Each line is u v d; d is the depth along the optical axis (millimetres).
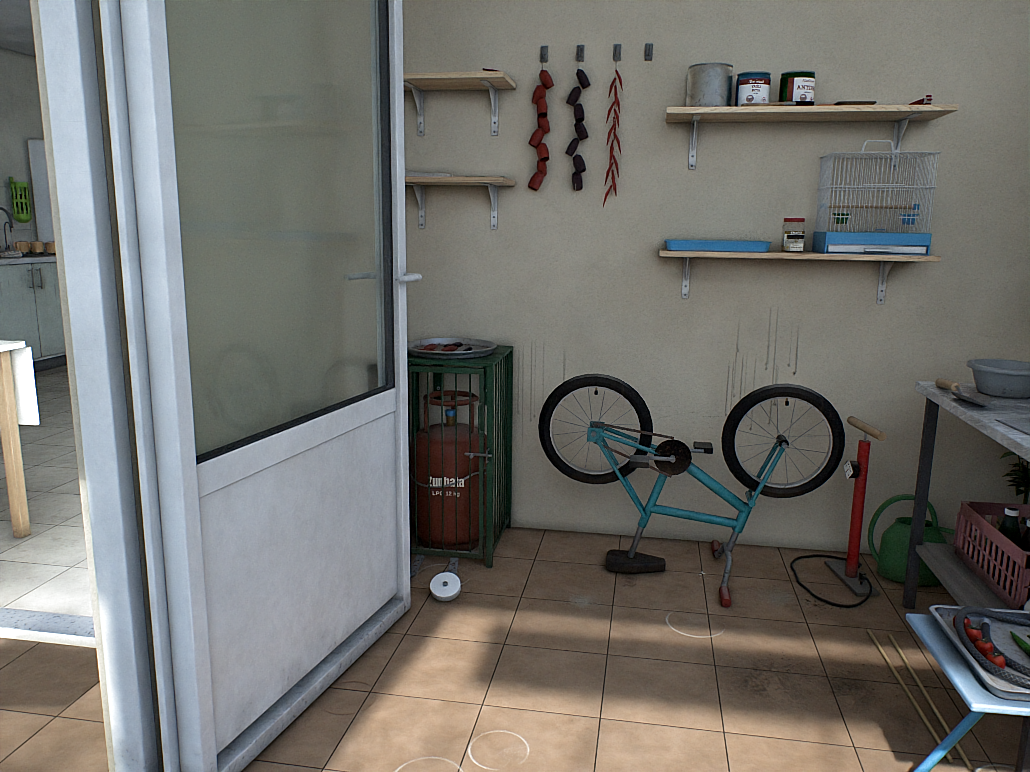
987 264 2710
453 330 3072
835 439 2596
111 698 1588
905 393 2837
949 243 2718
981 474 2847
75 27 1330
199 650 1578
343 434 2069
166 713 1589
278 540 1836
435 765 1780
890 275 2769
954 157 2664
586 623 2422
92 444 1481
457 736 1881
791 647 2299
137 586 1559
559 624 2414
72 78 1348
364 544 2221
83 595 2559
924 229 2569
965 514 2373
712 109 2528
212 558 1625
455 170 2951
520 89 2856
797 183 2761
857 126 2695
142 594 1576
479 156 2926
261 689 1820
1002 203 2666
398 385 2309
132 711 1586
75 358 1452
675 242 2651
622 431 3037
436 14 2854
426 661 2201
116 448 1479
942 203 2697
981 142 2641
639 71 2777
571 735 1890
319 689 2016
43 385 5753
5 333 5839
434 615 2459
